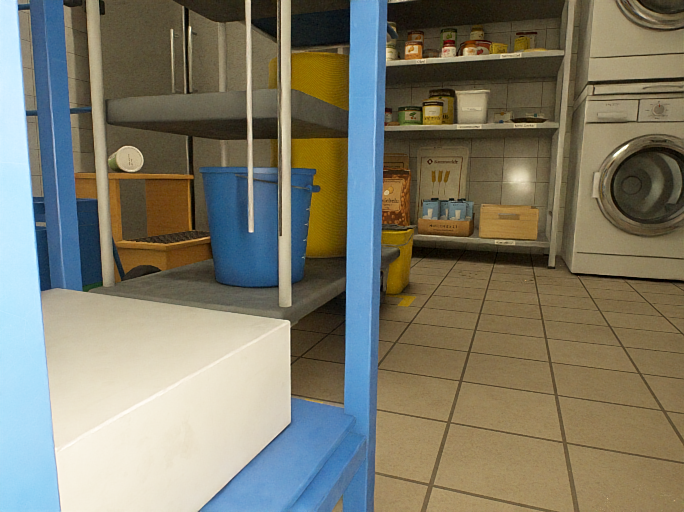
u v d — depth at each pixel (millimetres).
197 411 316
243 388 366
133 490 267
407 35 3076
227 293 1032
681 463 765
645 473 739
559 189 2431
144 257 1523
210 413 329
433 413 926
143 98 1001
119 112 1027
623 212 2181
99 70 1010
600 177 2189
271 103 904
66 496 227
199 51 2614
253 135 1292
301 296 1015
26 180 135
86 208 1177
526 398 995
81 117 3022
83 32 2990
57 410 258
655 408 955
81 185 1571
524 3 2548
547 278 2250
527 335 1407
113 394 279
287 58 860
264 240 1064
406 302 1768
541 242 2497
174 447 297
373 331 452
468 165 3063
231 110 934
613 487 704
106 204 1053
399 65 2615
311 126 1052
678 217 2100
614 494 688
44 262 1079
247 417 374
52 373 306
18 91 131
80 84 2998
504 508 657
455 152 2922
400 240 1842
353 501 478
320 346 1291
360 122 420
